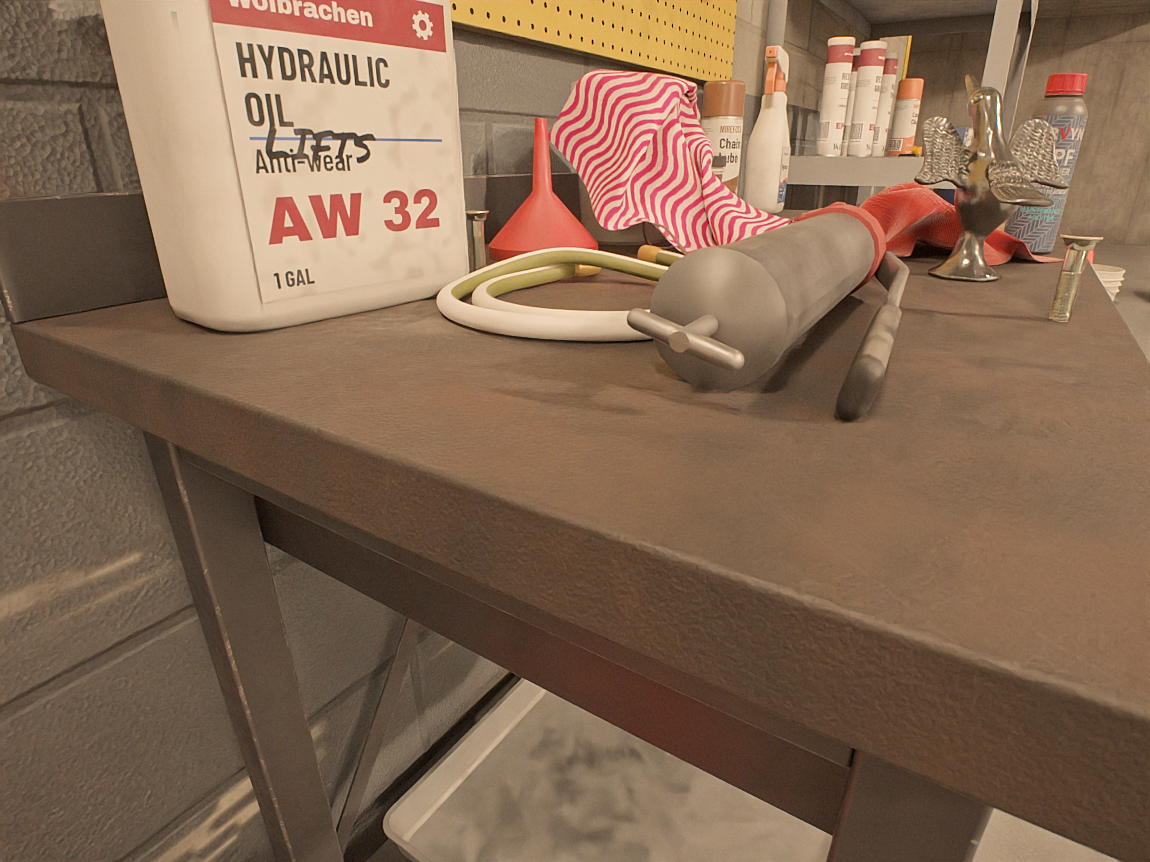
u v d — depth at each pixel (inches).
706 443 8.58
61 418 17.26
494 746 35.31
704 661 6.42
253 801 25.56
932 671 5.09
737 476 7.69
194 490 17.65
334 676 27.87
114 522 18.99
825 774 11.04
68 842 19.67
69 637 18.57
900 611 5.36
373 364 12.00
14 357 16.07
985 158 19.05
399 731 32.40
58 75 15.51
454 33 25.63
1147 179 313.25
